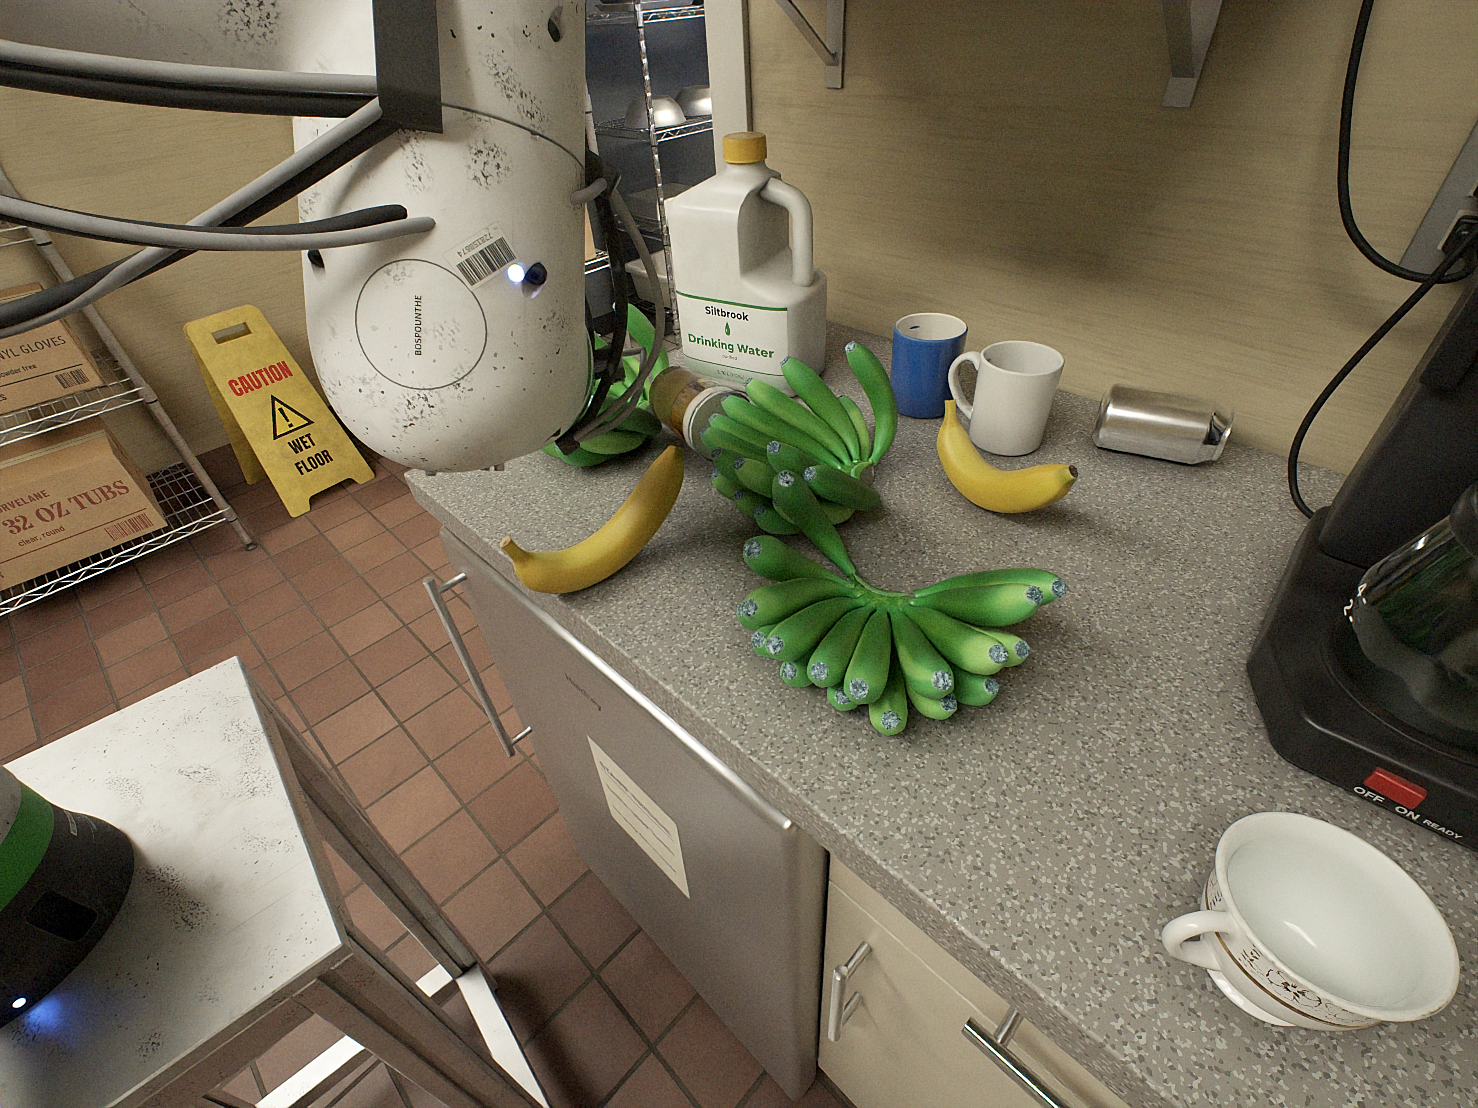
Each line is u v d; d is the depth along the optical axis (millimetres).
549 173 249
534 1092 952
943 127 773
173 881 487
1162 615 538
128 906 475
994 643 404
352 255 229
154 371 2166
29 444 1915
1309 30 541
